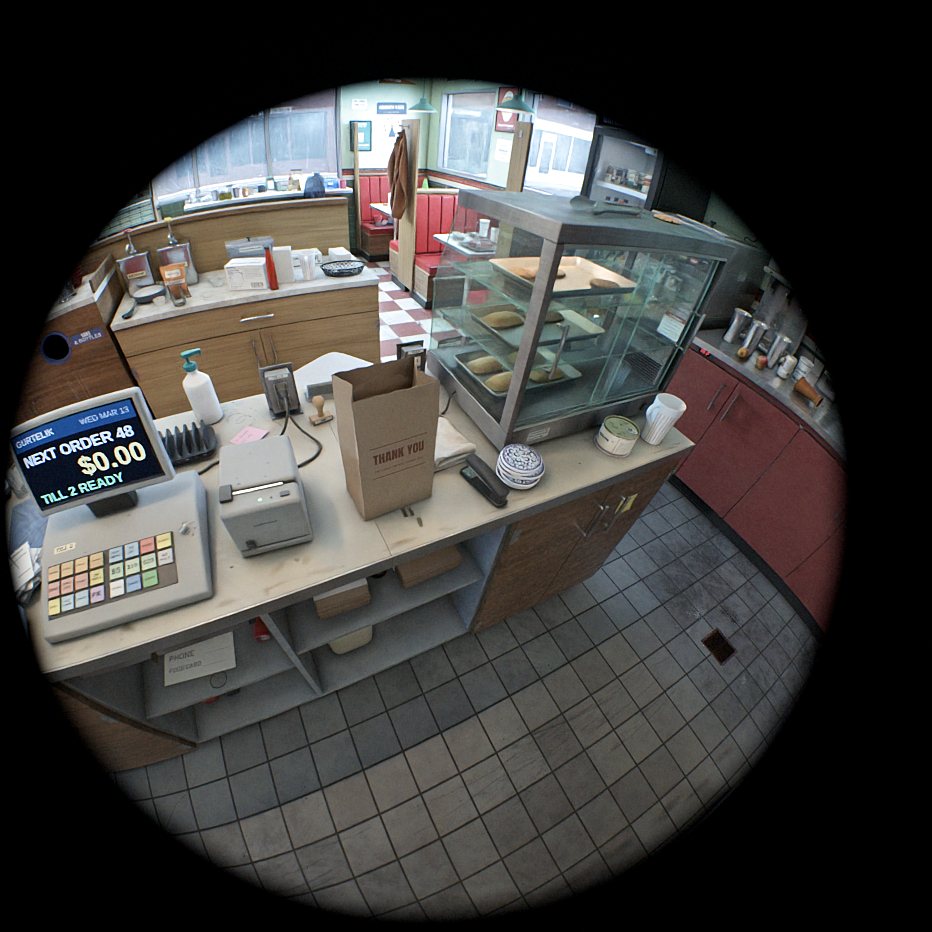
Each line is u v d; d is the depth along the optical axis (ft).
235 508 2.074
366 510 2.559
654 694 4.713
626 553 6.282
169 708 2.979
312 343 6.614
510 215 2.153
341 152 13.593
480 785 3.969
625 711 4.563
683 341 3.196
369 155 14.105
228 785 3.750
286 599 2.260
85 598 1.924
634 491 3.715
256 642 3.464
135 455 2.105
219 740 4.061
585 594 5.714
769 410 5.136
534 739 4.324
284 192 13.276
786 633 5.313
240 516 2.077
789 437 4.950
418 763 4.096
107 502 2.180
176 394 6.110
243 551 2.316
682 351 3.238
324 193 13.598
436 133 13.783
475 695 4.652
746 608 5.634
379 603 3.548
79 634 1.882
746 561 6.290
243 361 6.274
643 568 6.092
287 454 2.375
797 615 5.537
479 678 4.798
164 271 5.088
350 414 2.175
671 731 4.383
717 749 4.188
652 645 5.188
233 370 6.303
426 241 11.975
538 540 3.475
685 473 6.899
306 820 3.612
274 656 3.392
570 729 4.410
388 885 3.238
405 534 2.581
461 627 4.884
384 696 4.581
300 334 6.396
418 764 4.089
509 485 2.913
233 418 3.328
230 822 3.490
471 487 2.924
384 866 3.370
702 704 4.609
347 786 3.883
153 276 5.516
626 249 2.128
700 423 6.323
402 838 3.572
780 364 5.651
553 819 3.737
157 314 5.065
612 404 3.335
